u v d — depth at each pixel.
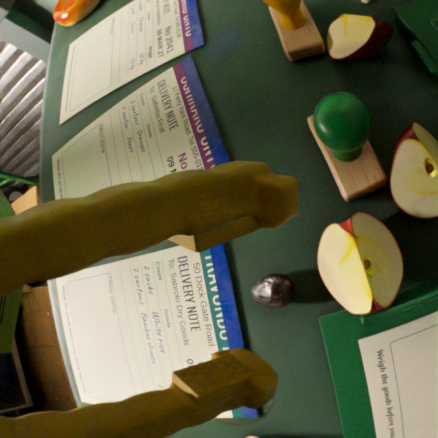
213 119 0.255
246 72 0.252
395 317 0.182
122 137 0.294
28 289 1.449
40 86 0.953
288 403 0.205
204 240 0.086
